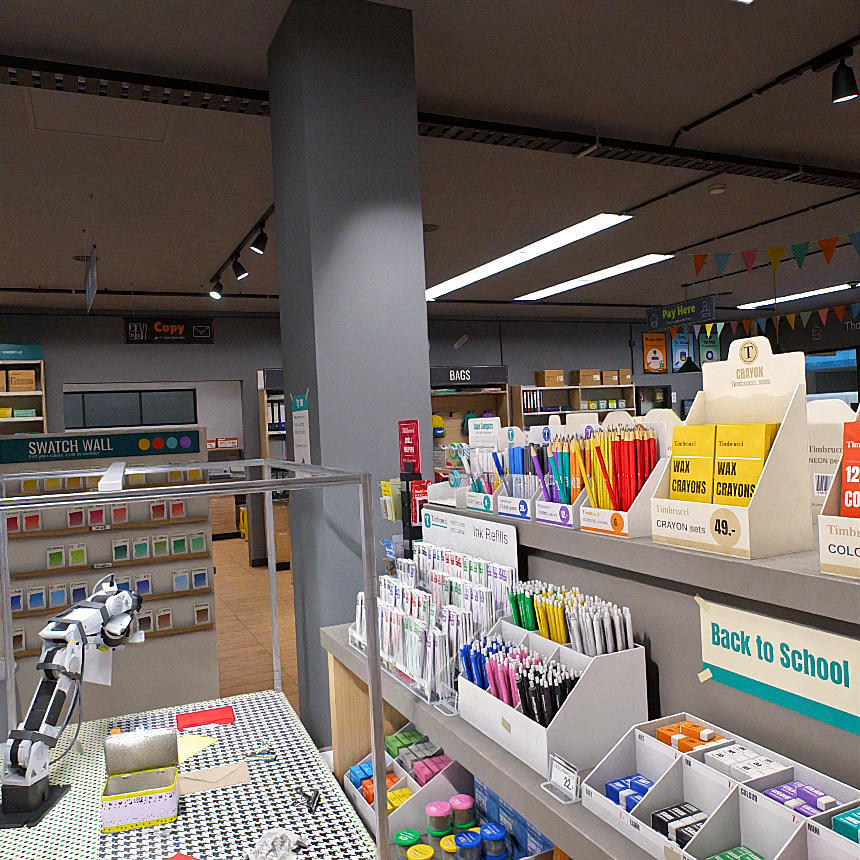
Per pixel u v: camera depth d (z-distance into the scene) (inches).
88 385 440.12
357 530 98.83
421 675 62.63
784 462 44.22
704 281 327.53
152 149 148.87
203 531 151.62
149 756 68.36
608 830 40.71
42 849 61.65
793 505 44.47
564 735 47.19
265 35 108.13
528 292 338.29
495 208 201.92
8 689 85.64
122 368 330.74
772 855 36.18
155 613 147.59
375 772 56.06
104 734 85.08
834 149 168.22
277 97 108.50
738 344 49.39
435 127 134.56
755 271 313.60
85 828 64.66
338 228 98.44
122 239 214.96
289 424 110.81
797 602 39.28
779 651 41.87
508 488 68.90
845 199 209.82
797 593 39.26
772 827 36.10
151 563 147.60
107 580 144.30
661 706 50.82
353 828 62.32
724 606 45.35
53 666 71.53
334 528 97.55
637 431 53.49
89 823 65.47
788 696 41.46
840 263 304.97
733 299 390.53
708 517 45.68
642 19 108.77
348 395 98.62
